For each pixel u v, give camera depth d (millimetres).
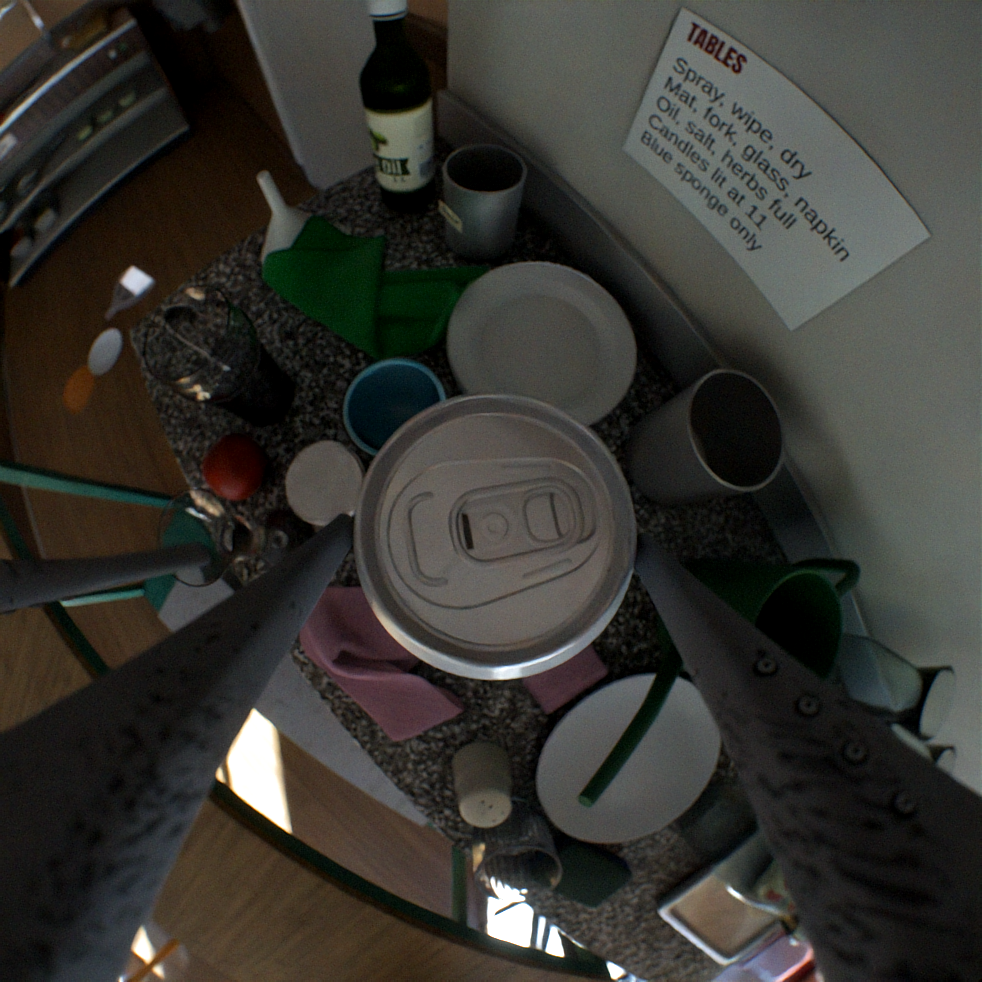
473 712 382
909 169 106
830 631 273
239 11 618
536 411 85
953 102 54
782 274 240
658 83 200
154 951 899
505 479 84
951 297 129
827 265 201
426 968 310
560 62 246
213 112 1493
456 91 375
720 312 325
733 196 230
